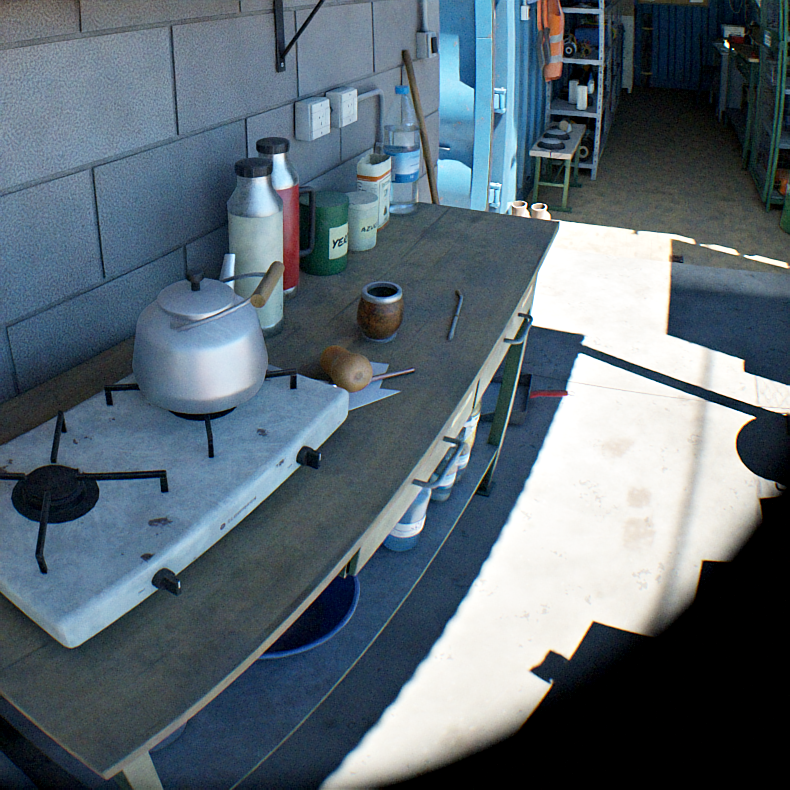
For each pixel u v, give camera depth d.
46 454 0.675
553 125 4.058
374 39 1.724
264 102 1.343
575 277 2.718
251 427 0.717
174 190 1.152
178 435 0.710
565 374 1.986
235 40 1.255
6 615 0.477
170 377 0.700
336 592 1.019
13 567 0.486
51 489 0.586
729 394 1.505
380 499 0.634
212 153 1.225
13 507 0.577
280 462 0.654
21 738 0.788
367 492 0.650
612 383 1.841
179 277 1.181
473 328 0.991
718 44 5.467
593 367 1.976
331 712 0.851
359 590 0.964
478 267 1.217
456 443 0.871
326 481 0.683
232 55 1.251
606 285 2.567
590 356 2.052
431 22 2.068
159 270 1.138
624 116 5.726
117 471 0.645
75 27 0.964
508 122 3.261
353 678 0.943
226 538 0.602
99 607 0.447
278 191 1.143
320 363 0.921
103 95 1.016
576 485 1.404
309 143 1.494
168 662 0.424
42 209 0.937
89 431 0.722
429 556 1.125
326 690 0.795
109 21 1.012
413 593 1.181
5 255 0.890
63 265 0.972
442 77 3.370
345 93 1.512
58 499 0.574
